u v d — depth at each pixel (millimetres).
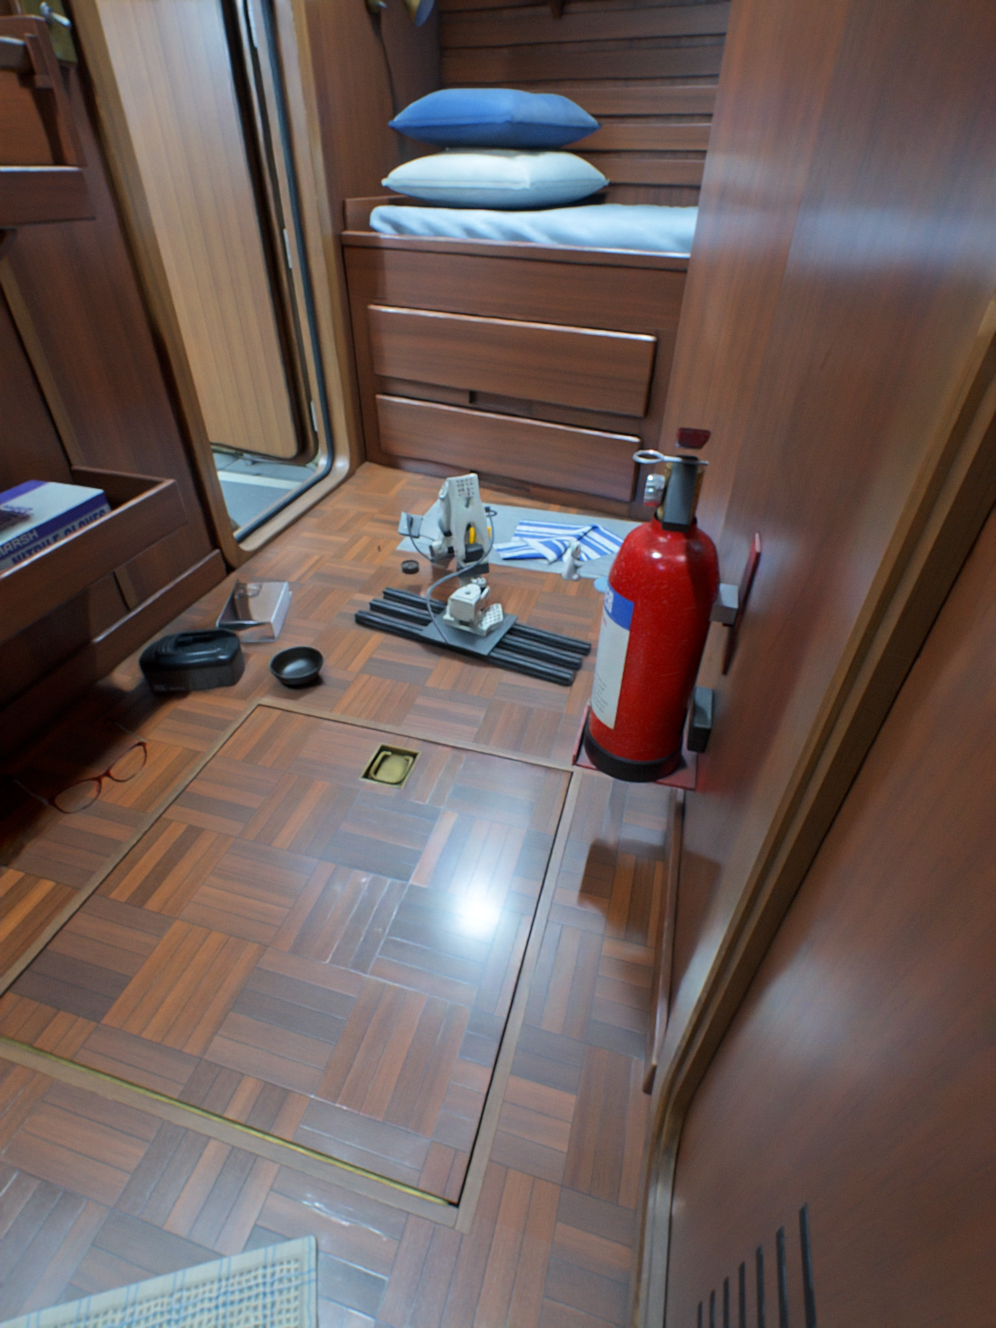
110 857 816
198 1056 637
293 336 1653
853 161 477
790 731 299
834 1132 216
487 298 1493
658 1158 485
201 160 1472
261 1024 662
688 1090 452
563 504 1689
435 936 740
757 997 340
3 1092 610
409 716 1033
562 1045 650
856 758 251
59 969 703
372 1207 547
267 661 1141
